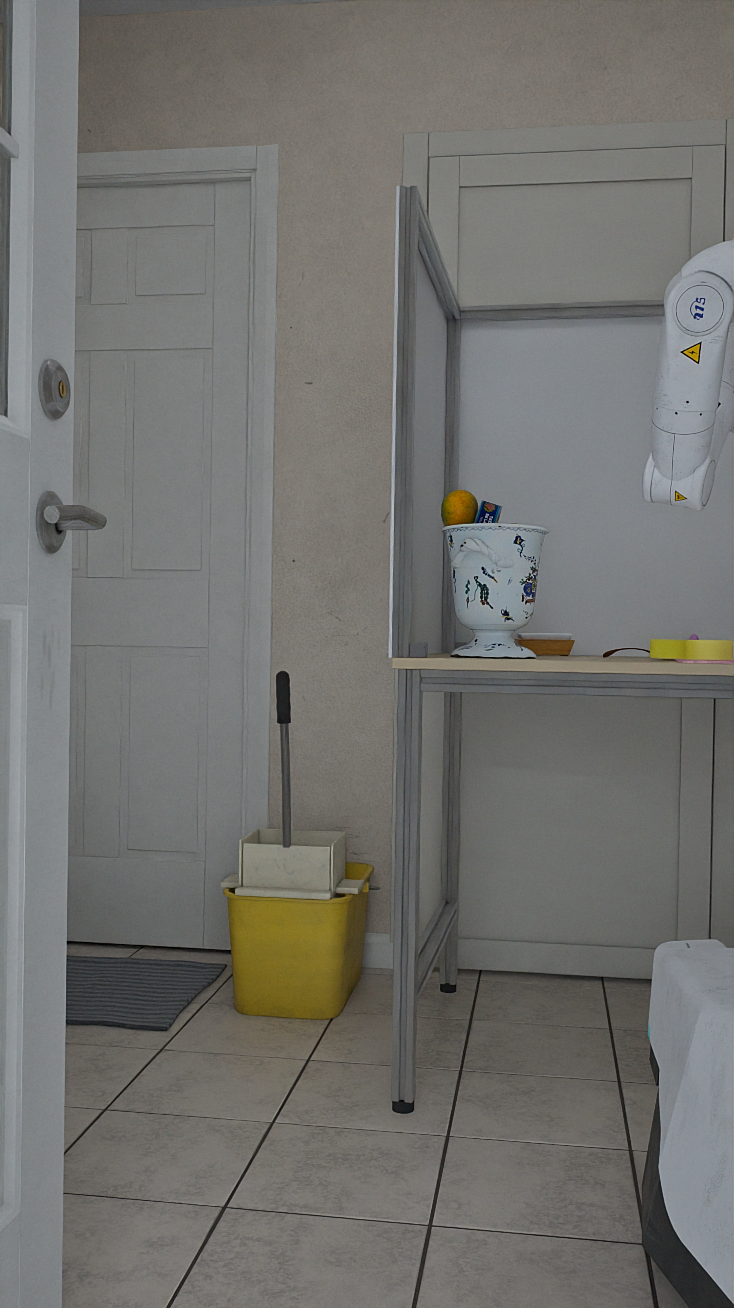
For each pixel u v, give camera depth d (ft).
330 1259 5.112
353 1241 5.268
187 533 9.975
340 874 8.577
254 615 9.759
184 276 9.957
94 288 10.065
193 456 9.961
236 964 8.378
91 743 10.109
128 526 10.070
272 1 9.655
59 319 4.085
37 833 3.984
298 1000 8.303
